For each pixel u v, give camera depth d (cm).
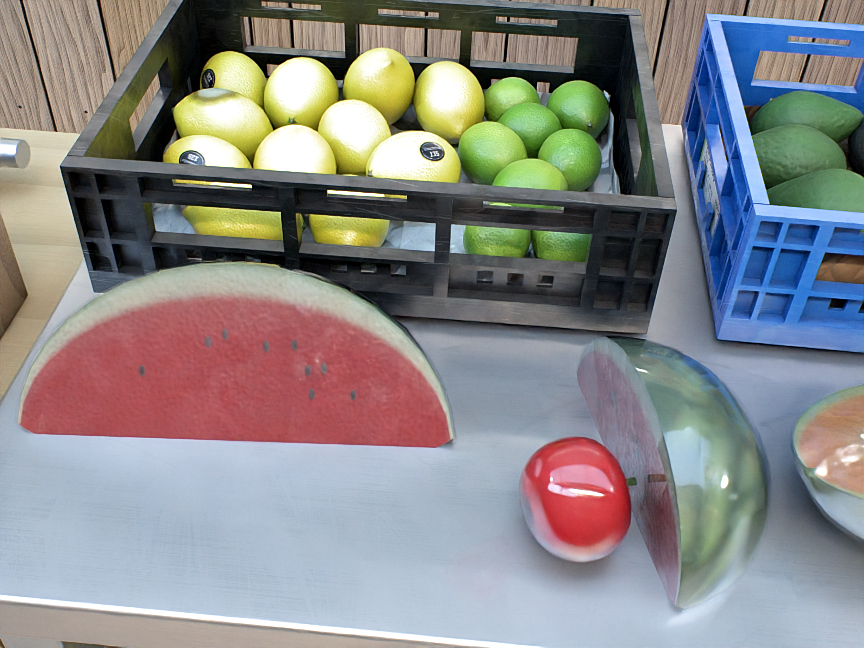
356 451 60.2
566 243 67.9
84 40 201.0
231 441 60.4
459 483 58.6
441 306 67.7
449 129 80.6
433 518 56.6
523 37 192.1
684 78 194.8
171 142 78.5
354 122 76.1
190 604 51.9
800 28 81.2
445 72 81.1
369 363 59.4
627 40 81.3
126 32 198.9
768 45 82.5
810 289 64.1
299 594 52.6
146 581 52.9
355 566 54.0
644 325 67.4
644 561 54.9
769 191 74.9
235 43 86.3
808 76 192.3
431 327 68.9
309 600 52.4
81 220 65.3
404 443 60.5
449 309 67.8
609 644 51.0
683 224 79.2
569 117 81.3
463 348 67.4
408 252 65.9
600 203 61.0
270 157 71.7
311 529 55.8
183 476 58.3
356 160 75.9
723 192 70.7
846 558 55.5
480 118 81.8
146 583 52.8
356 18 83.9
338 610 52.0
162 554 54.2
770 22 81.5
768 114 81.1
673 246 76.9
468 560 54.6
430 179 72.5
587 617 52.1
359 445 60.5
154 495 57.2
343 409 60.0
